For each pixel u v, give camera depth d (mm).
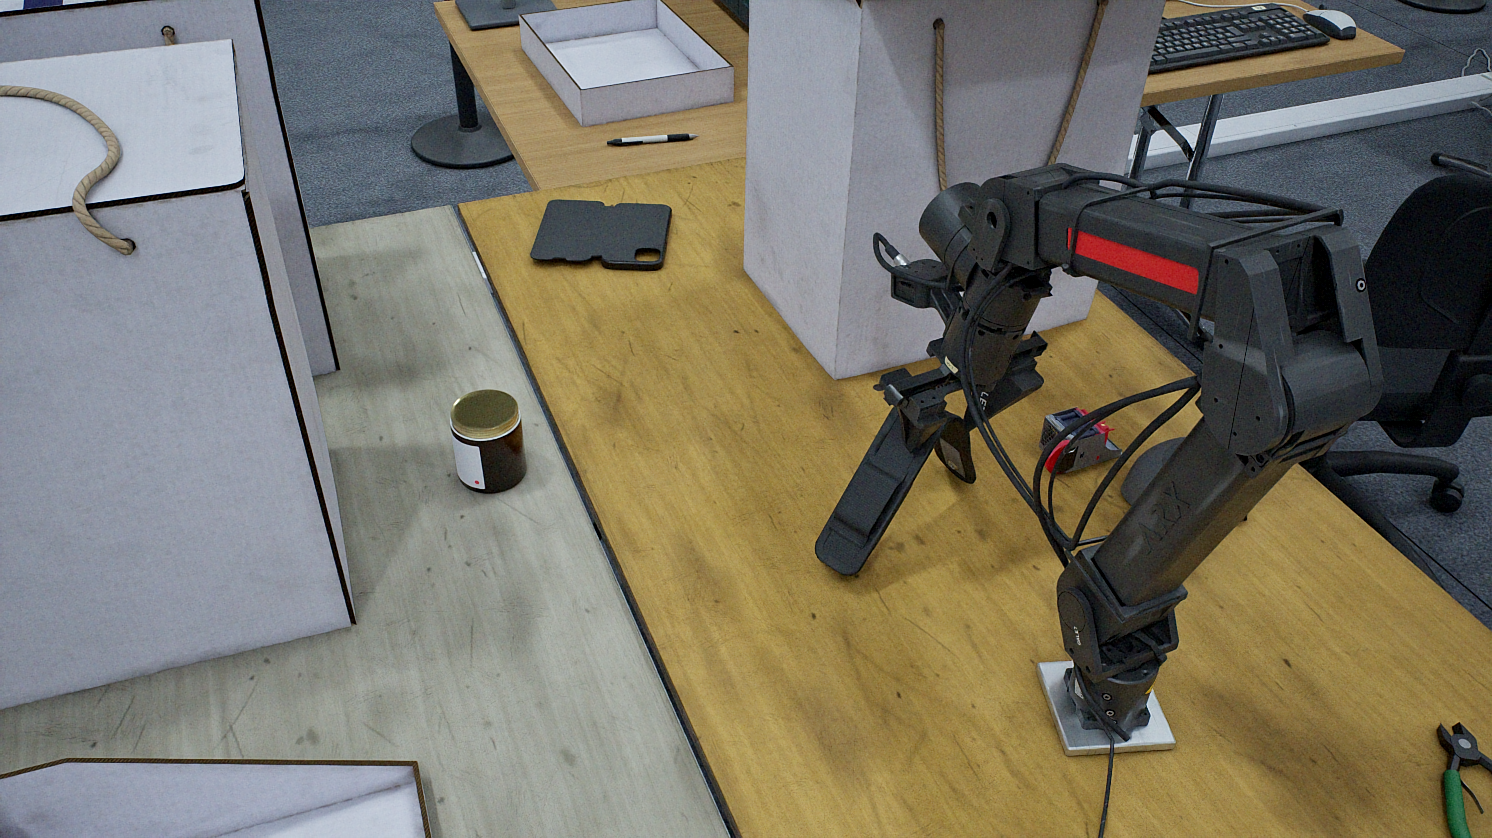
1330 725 986
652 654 2011
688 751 954
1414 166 3470
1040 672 1011
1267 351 682
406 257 1521
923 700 997
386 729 964
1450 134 3641
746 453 1238
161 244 793
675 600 1078
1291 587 1106
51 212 758
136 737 953
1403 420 1905
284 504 948
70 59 936
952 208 972
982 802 923
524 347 1375
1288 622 1073
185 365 850
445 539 1132
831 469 1221
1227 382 712
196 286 819
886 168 1194
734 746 958
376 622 1051
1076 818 914
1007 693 1005
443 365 1345
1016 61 1180
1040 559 1128
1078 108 1246
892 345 1339
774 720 979
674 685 1005
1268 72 2127
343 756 944
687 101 1948
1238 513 801
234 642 1013
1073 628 926
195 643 999
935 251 992
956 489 1202
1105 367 1368
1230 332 699
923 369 1358
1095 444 1215
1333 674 1028
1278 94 3846
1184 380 750
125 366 835
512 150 1871
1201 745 968
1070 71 1214
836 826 904
